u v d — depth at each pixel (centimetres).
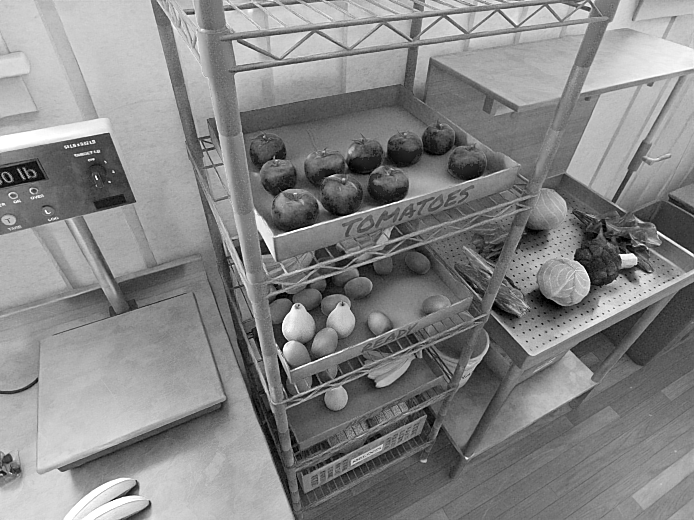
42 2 66.4
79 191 73.7
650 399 186.8
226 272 111.8
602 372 162.5
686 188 195.3
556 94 83.8
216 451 80.0
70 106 76.2
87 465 77.5
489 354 167.2
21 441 80.3
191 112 82.2
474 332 105.7
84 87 76.6
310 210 63.0
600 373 163.4
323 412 117.1
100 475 76.3
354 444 137.8
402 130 91.4
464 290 99.5
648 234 129.6
